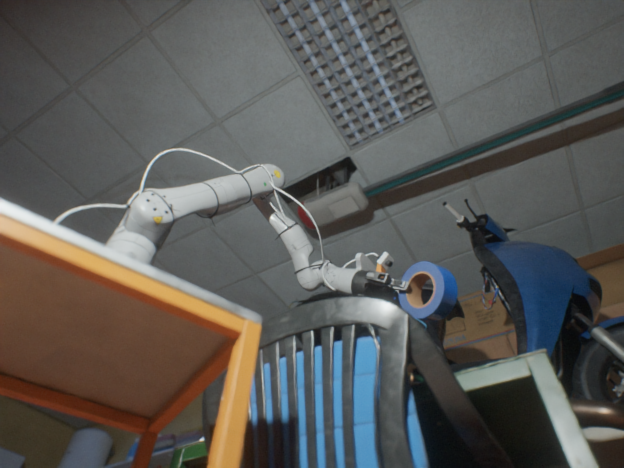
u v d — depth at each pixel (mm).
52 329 618
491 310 2939
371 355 697
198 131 2567
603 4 2059
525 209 2886
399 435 589
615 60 2229
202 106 2457
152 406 765
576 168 2665
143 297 528
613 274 2663
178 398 697
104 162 2725
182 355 654
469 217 2944
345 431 625
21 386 706
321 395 681
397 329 685
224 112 2478
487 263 1695
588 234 3024
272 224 1205
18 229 474
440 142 2570
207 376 647
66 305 580
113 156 2694
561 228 2987
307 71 2324
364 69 2304
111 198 2915
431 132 2529
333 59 2354
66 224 3081
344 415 639
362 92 2439
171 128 2555
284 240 1197
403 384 629
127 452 4529
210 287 3494
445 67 2276
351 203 2614
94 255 511
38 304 580
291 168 2719
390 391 631
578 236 3031
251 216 2988
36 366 685
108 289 556
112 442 4606
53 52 2276
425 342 671
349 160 3017
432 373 659
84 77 2368
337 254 3210
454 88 2350
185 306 543
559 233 3017
